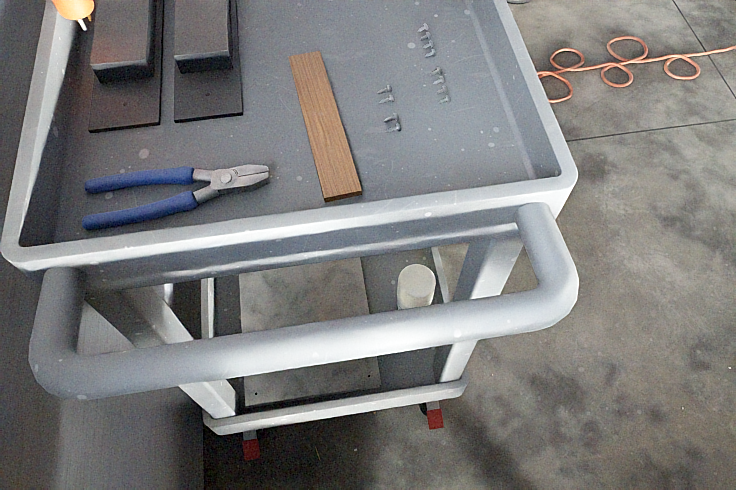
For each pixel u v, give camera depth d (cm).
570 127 162.8
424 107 59.3
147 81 60.4
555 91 169.8
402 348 42.5
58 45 57.8
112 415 76.2
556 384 126.0
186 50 59.2
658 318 133.8
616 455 118.6
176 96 59.3
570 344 130.6
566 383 126.1
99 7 62.5
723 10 187.9
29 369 57.7
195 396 86.5
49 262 44.9
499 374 127.1
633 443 119.8
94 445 69.7
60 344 42.1
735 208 149.2
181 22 61.3
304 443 119.7
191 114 58.1
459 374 99.8
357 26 65.4
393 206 46.8
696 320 133.6
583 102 167.6
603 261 141.3
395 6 67.1
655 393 125.1
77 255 44.6
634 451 119.0
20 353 56.5
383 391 106.5
